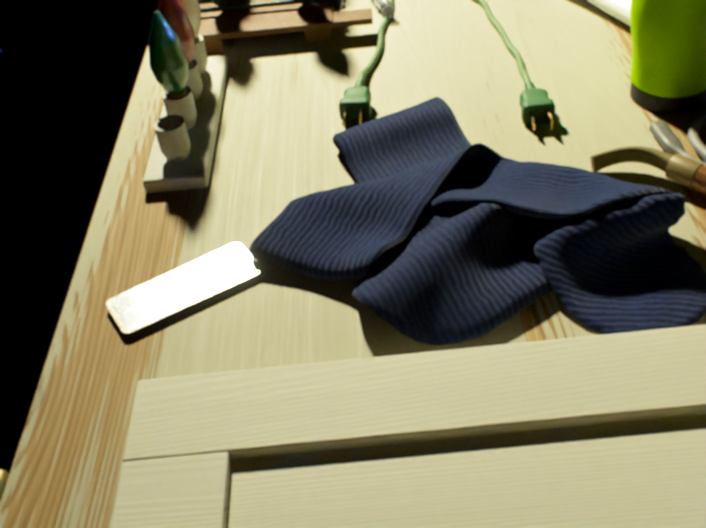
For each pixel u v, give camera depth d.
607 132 0.671
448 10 0.852
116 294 0.583
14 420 1.650
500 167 0.633
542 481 0.430
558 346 0.486
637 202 0.543
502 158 0.641
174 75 0.669
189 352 0.536
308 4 0.845
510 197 0.584
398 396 0.469
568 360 0.477
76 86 2.623
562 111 0.698
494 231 0.556
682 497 0.416
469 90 0.736
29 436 0.498
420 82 0.753
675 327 0.508
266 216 0.631
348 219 0.589
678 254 0.554
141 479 0.444
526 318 0.531
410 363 0.486
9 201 2.197
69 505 0.460
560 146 0.663
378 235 0.573
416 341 0.525
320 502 0.433
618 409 0.449
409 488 0.434
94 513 0.455
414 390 0.471
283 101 0.751
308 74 0.782
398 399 0.468
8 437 1.620
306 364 0.493
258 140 0.708
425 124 0.677
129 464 0.452
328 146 0.692
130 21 2.927
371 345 0.526
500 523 0.415
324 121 0.721
